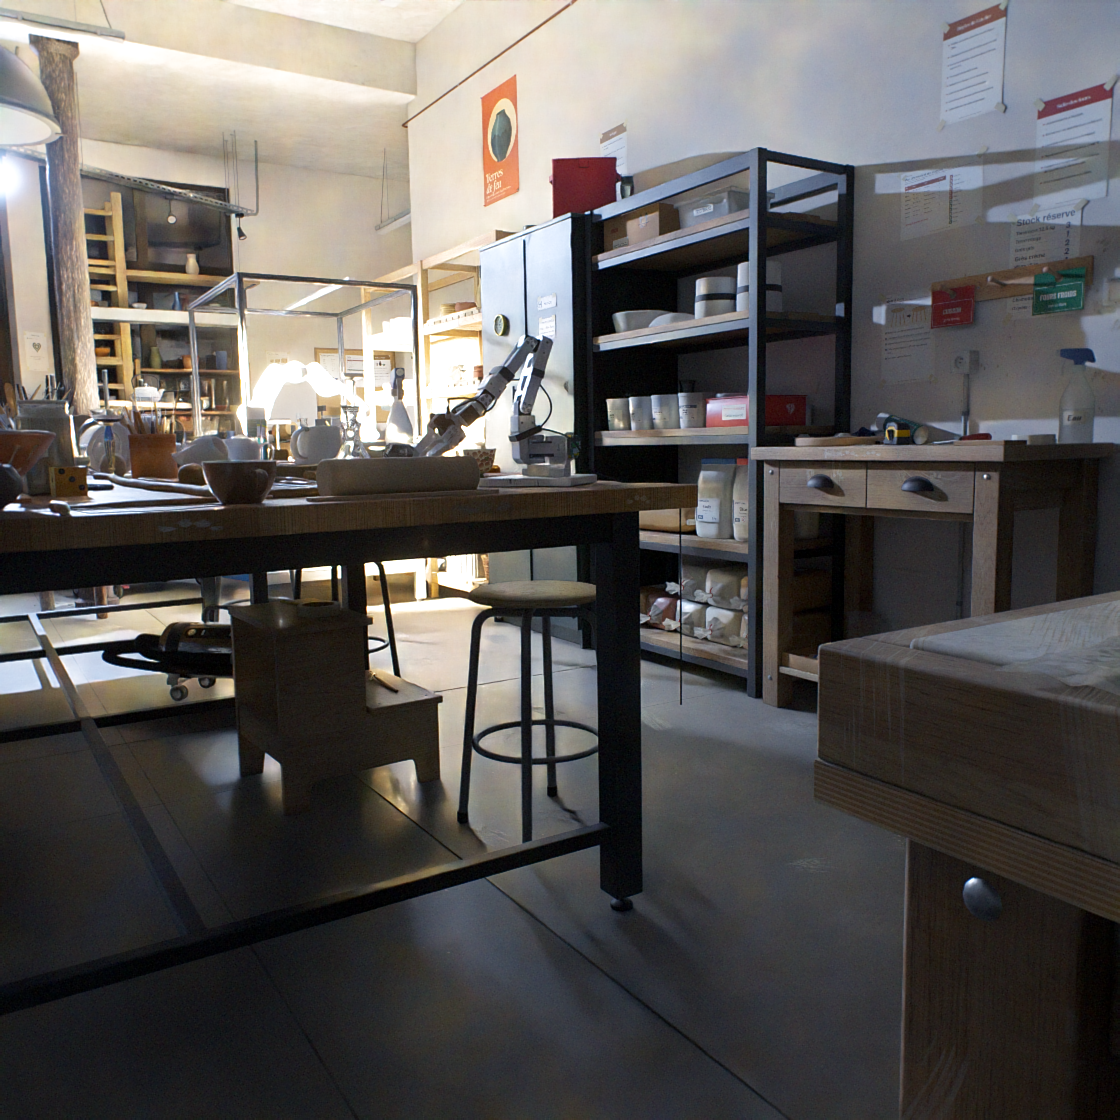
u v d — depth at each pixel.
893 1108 1.269
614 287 4.044
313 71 5.778
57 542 1.163
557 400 4.096
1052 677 0.385
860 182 3.291
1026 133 2.785
